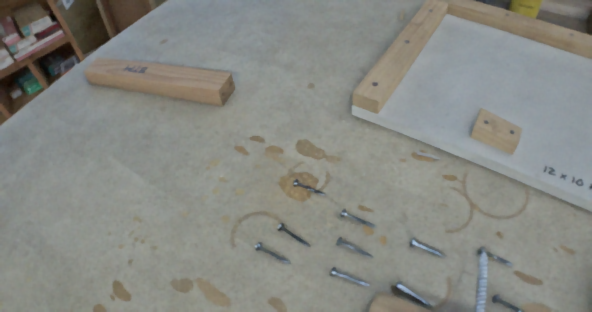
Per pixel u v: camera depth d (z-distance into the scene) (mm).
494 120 429
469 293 335
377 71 504
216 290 363
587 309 305
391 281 354
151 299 360
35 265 392
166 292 364
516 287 331
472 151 428
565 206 382
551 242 356
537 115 457
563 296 317
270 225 409
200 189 451
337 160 461
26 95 1398
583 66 519
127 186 464
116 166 489
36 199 462
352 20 680
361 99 479
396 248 377
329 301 347
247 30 689
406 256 370
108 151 511
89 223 429
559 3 2188
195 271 379
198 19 744
